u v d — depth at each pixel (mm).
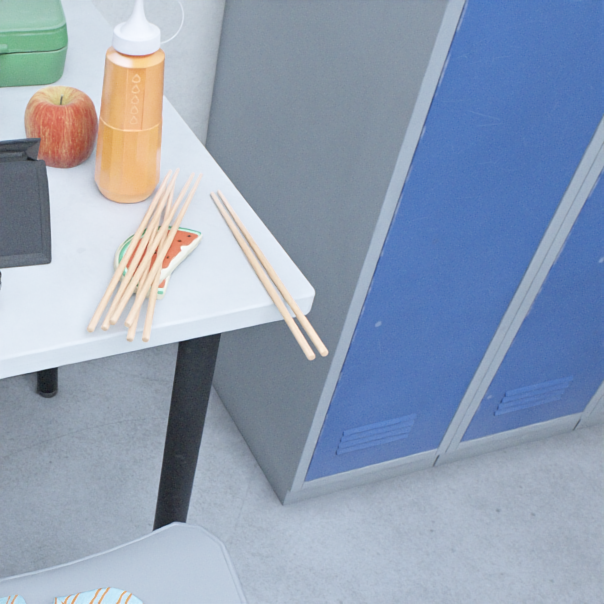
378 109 1021
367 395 1332
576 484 1553
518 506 1519
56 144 868
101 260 794
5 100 993
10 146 769
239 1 1284
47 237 781
